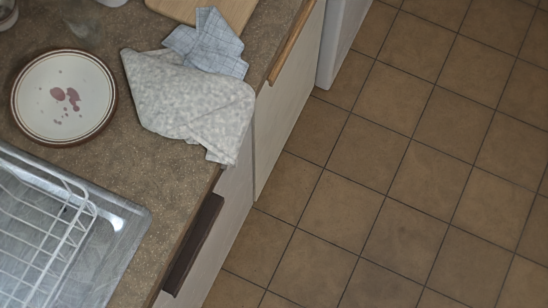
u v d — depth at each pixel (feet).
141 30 5.007
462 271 7.466
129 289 4.435
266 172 7.160
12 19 4.870
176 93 4.667
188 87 4.677
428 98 8.084
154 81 4.725
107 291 4.416
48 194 4.580
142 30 5.007
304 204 7.665
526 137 7.956
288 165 7.801
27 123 4.693
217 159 4.685
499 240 7.578
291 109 7.004
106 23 5.019
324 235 7.561
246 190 6.615
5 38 4.968
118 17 5.036
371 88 8.111
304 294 7.361
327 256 7.490
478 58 8.256
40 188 4.644
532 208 7.697
